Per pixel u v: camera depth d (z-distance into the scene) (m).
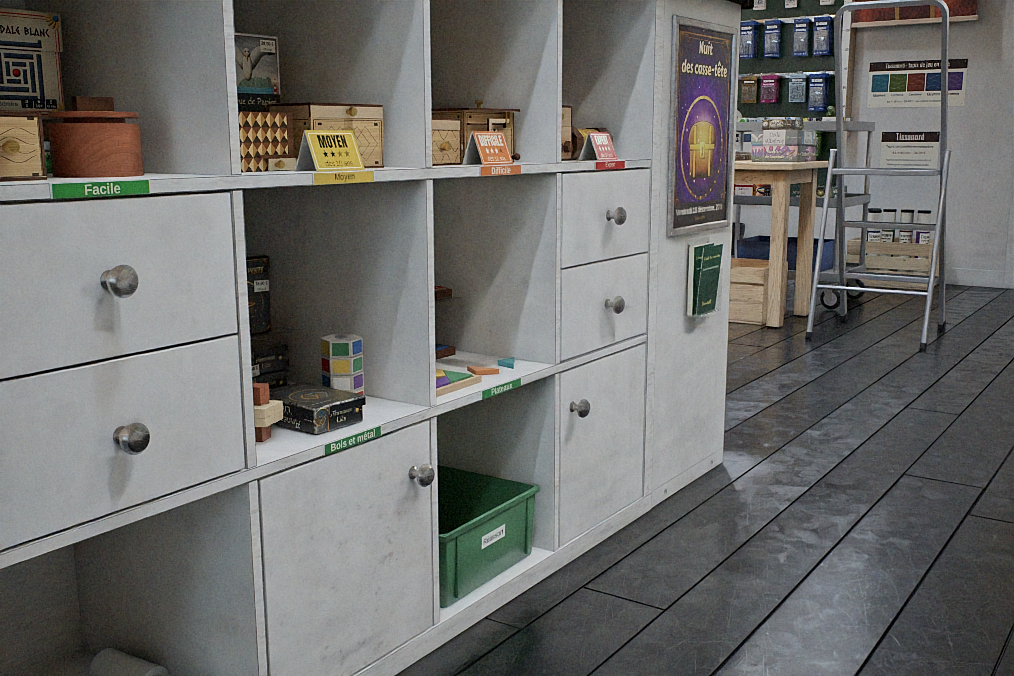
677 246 2.169
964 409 3.005
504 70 1.767
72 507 1.048
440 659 1.567
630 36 2.005
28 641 1.445
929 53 5.422
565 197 1.773
